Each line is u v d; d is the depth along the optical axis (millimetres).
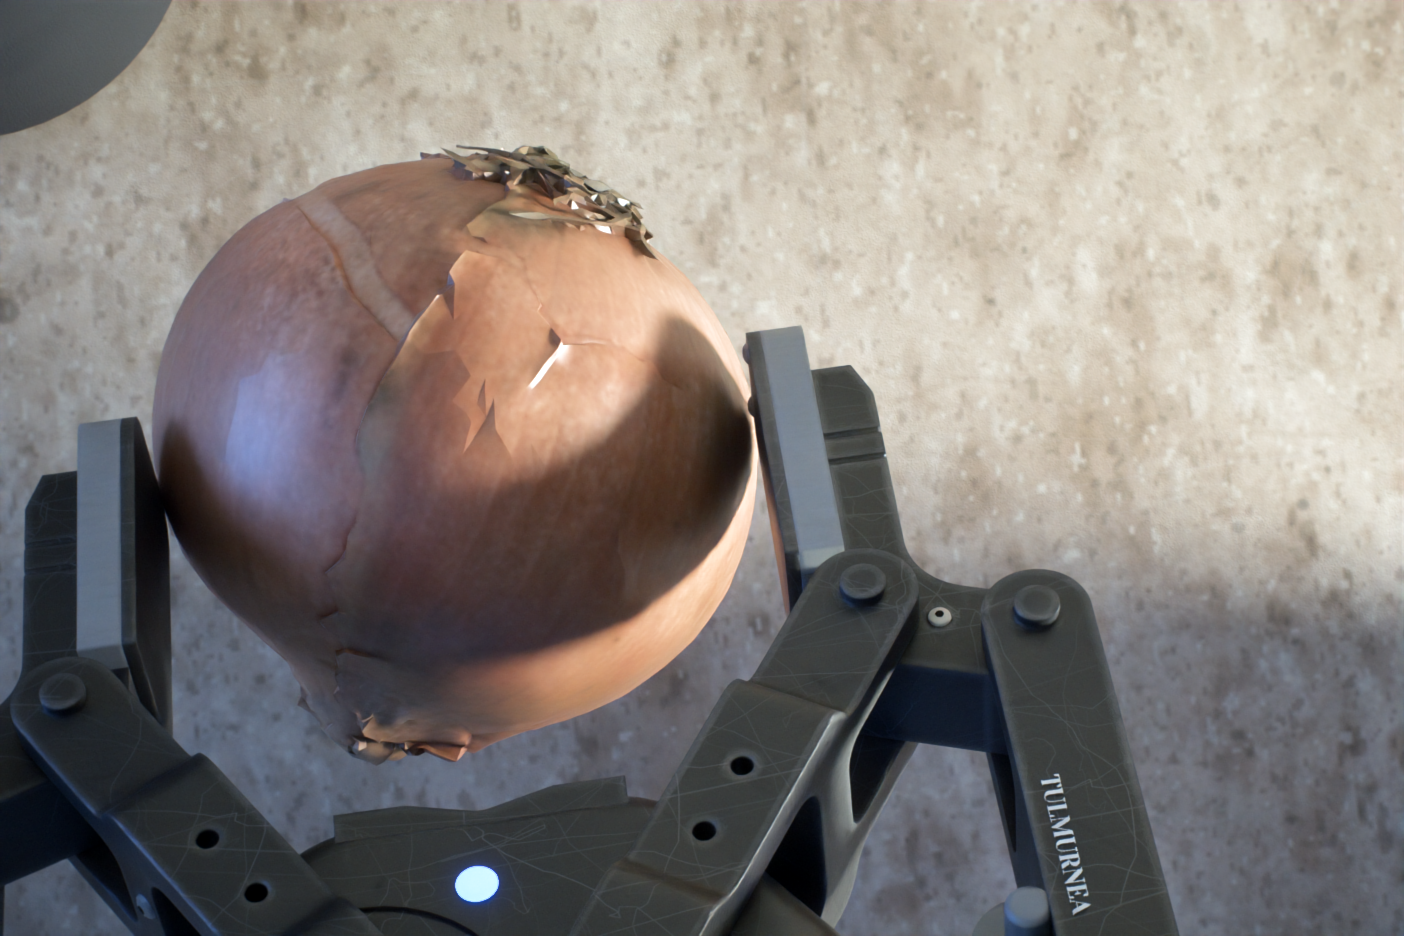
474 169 422
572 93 568
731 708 370
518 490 400
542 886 364
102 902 547
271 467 403
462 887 364
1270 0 573
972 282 565
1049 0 572
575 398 403
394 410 399
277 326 406
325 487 401
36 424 558
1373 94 571
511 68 569
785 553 391
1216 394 563
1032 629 380
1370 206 568
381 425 399
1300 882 551
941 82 570
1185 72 571
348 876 366
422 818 372
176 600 554
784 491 397
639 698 553
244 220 564
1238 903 550
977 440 561
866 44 570
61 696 382
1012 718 372
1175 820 552
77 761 378
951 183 567
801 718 368
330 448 400
